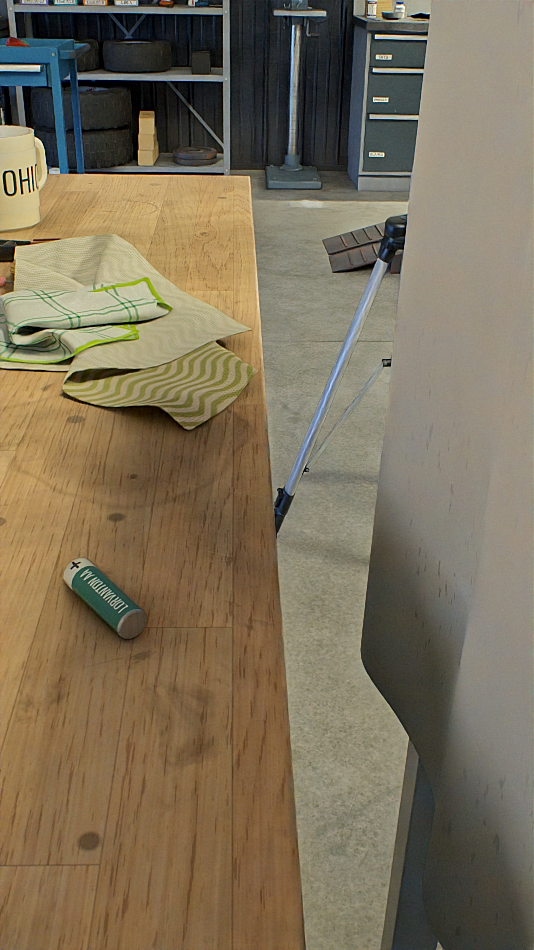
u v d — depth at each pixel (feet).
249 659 1.226
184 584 1.370
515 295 1.217
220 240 3.059
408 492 1.698
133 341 2.199
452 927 1.404
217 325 2.227
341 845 4.456
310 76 18.114
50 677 1.187
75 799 1.015
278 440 8.225
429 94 1.449
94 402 1.908
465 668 1.252
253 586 1.369
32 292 2.301
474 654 1.206
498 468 1.094
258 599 1.341
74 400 1.931
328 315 11.166
